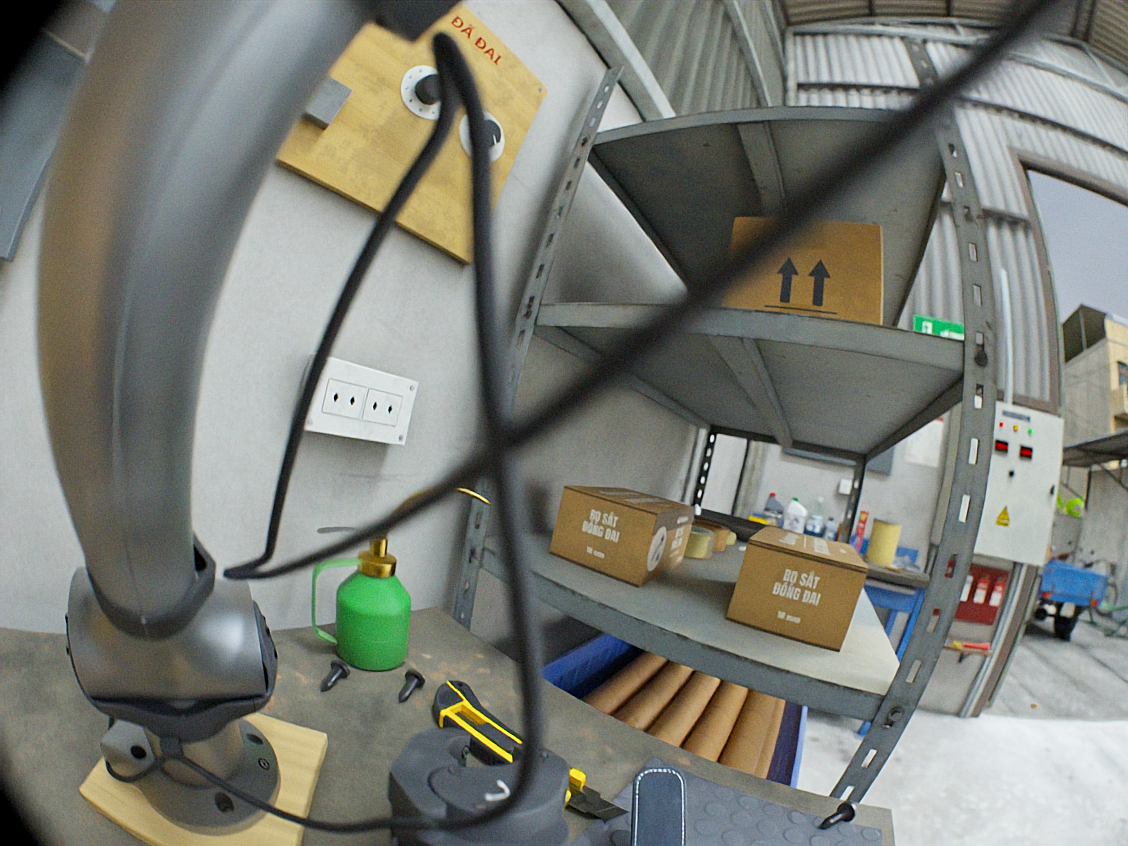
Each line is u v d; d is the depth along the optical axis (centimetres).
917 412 50.6
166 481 5.2
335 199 29.2
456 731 17.0
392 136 30.5
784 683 29.8
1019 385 147.1
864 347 30.7
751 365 46.4
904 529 177.1
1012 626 129.6
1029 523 123.1
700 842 17.5
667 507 55.3
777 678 30.2
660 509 51.3
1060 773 52.2
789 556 39.0
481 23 32.1
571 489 53.3
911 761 104.5
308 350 31.4
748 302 44.9
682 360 62.1
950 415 170.3
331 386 31.6
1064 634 220.0
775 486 218.2
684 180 58.9
